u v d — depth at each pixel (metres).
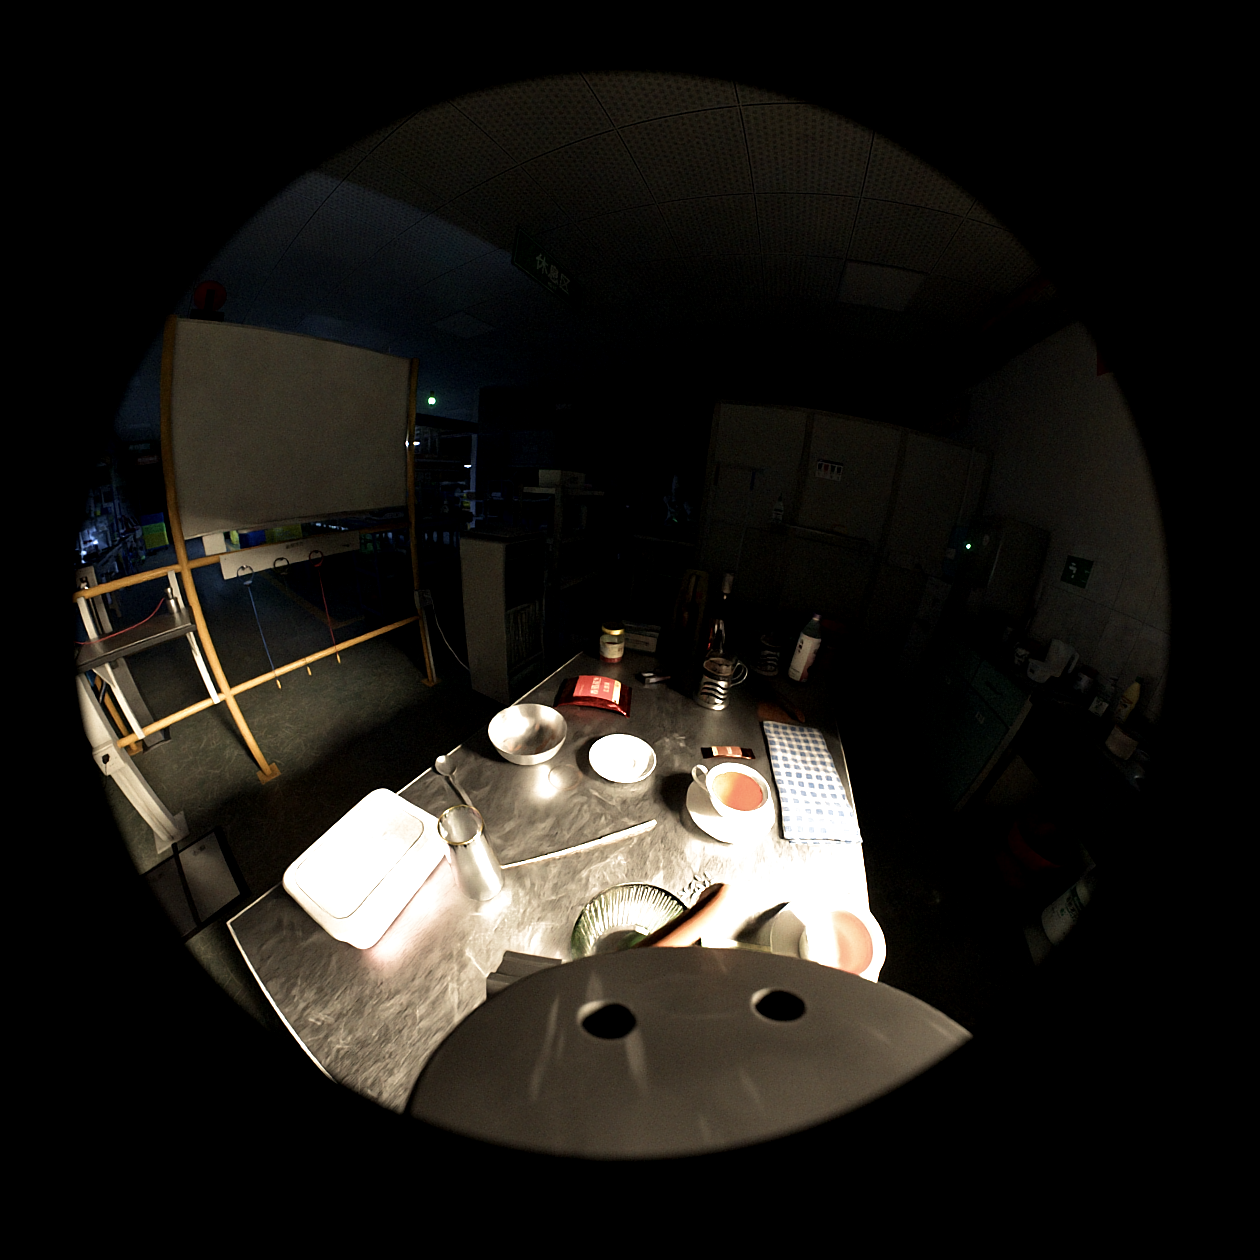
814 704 0.790
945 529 1.996
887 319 1.819
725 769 0.503
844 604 2.534
